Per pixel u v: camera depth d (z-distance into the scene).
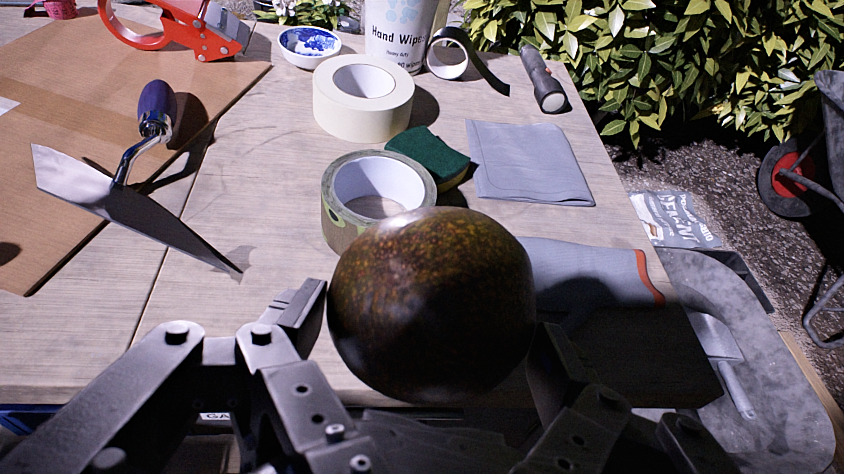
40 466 0.071
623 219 0.565
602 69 1.599
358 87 0.632
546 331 0.152
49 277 0.395
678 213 1.937
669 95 1.732
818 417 0.829
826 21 1.652
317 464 0.072
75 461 0.073
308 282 0.153
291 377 0.095
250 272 0.431
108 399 0.086
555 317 0.453
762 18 1.679
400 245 0.144
